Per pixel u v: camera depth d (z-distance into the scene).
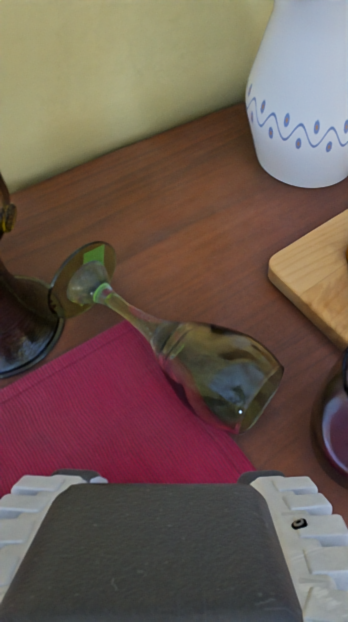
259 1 0.535
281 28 0.421
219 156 0.540
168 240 0.466
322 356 0.425
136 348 0.397
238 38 0.551
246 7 0.529
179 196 0.499
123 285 0.431
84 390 0.369
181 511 0.050
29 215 0.455
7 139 0.444
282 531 0.114
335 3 0.385
